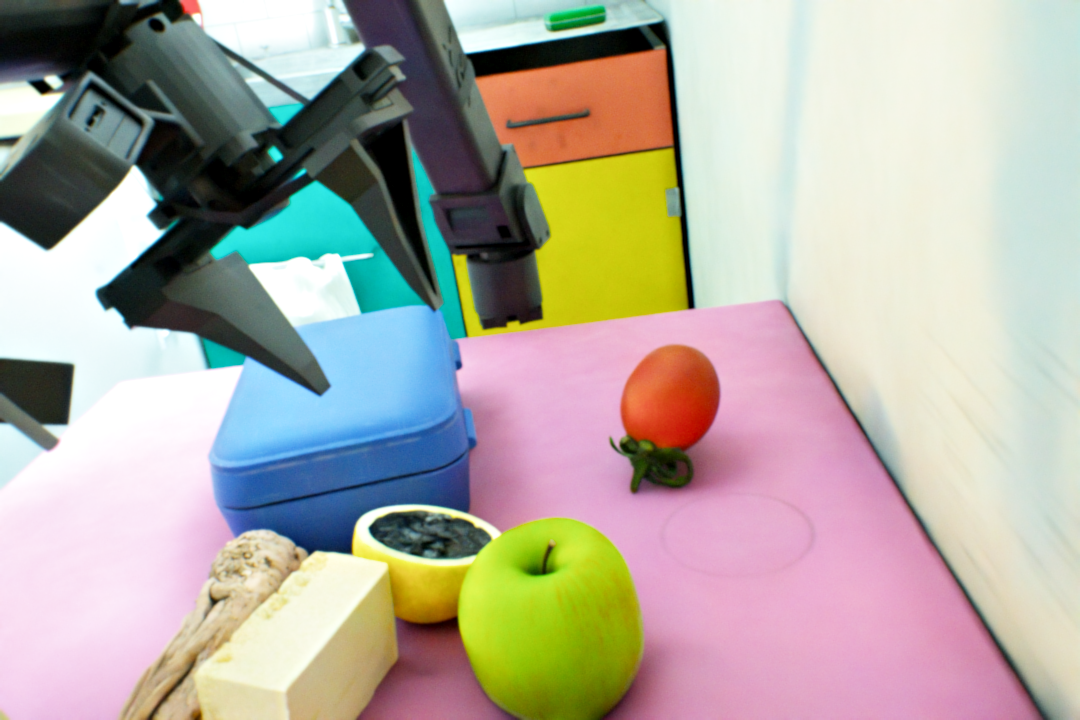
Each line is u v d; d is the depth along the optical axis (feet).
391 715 1.374
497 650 1.238
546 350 2.530
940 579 1.473
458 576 1.442
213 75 1.281
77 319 5.851
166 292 1.337
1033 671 1.260
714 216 4.080
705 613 1.471
